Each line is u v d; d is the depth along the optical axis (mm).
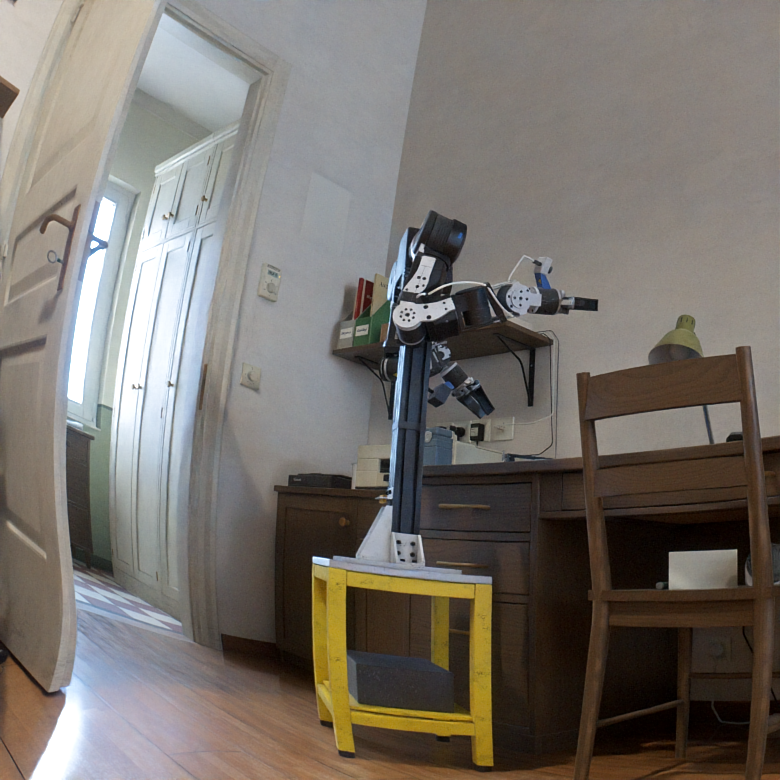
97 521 3303
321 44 3434
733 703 1849
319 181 3236
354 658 1325
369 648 2062
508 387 2797
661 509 1561
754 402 1287
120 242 4218
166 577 2548
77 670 1020
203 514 2277
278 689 1652
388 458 2367
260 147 2988
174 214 3605
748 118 2736
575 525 1803
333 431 2927
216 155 3571
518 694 1504
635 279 2706
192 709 1037
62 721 814
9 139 2001
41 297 1439
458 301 1582
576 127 3161
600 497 1386
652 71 3070
